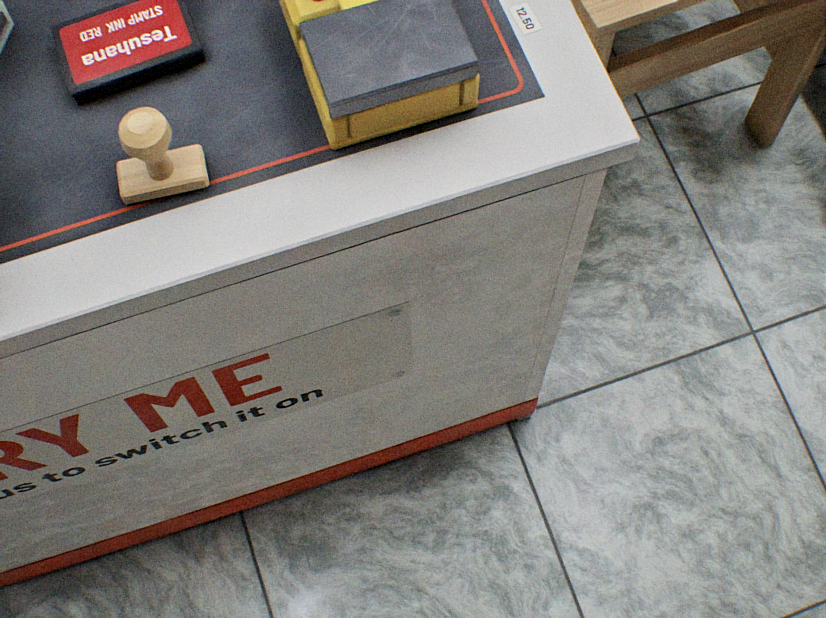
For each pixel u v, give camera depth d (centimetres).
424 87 68.8
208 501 116.5
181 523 120.5
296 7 70.9
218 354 81.5
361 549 123.7
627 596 120.9
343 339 86.9
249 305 75.6
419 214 71.7
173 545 124.2
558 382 131.0
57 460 90.1
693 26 151.2
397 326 88.2
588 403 129.9
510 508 125.2
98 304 68.5
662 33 150.7
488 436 128.6
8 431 81.1
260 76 74.9
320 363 90.0
